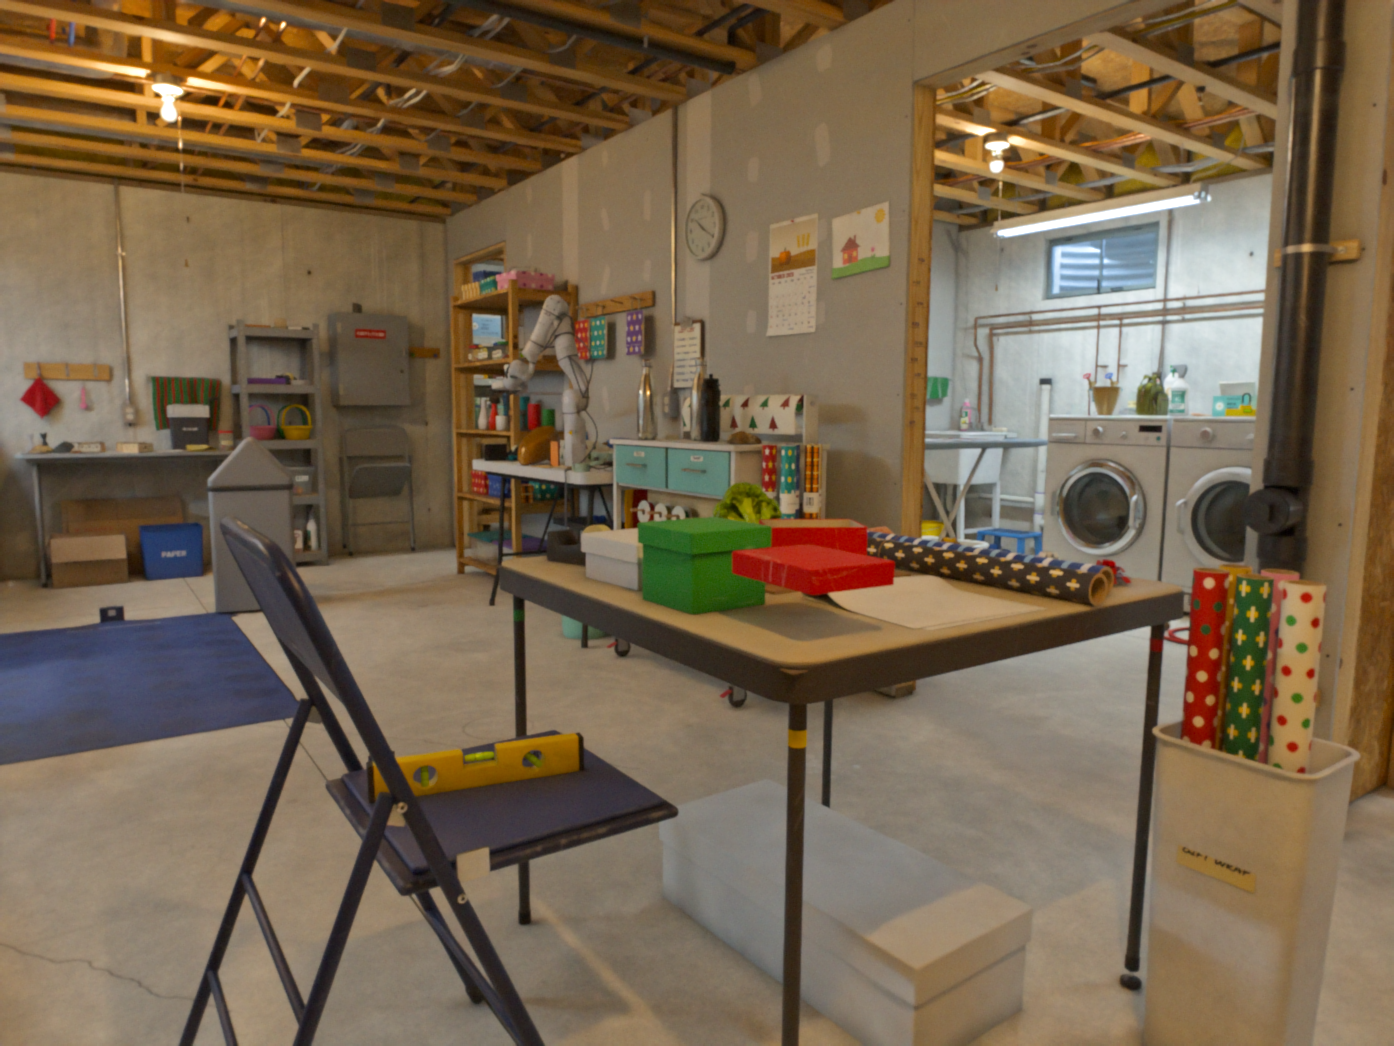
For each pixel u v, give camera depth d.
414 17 3.296
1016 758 2.667
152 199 5.493
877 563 1.121
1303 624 1.210
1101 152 5.795
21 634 4.003
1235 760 1.259
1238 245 5.089
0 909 1.798
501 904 1.852
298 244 5.980
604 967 1.643
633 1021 1.496
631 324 4.390
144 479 5.624
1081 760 2.653
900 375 3.092
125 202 5.416
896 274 3.078
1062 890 1.921
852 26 3.168
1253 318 5.050
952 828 2.211
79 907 1.813
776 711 3.078
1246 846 1.261
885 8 3.040
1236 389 4.642
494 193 6.019
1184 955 1.348
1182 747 1.326
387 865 1.092
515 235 5.555
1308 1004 1.294
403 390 6.236
